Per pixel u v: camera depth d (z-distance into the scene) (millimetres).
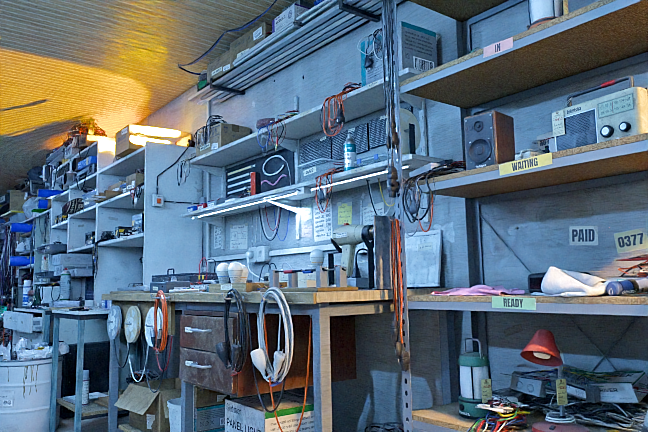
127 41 3344
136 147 3779
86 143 4663
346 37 2756
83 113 4673
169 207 3725
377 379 2457
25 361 3655
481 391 1701
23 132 5213
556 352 1456
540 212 1897
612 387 1566
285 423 2248
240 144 3079
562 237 1832
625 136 1376
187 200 3808
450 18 2250
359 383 2546
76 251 4919
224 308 2026
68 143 5051
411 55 2161
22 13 2988
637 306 1267
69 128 5096
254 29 3056
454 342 2103
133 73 3833
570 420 1656
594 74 1769
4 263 6706
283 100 3163
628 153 1301
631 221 1670
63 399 3707
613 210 1712
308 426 2308
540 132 1914
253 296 1962
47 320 4215
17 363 3642
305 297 1726
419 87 1899
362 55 2323
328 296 1730
